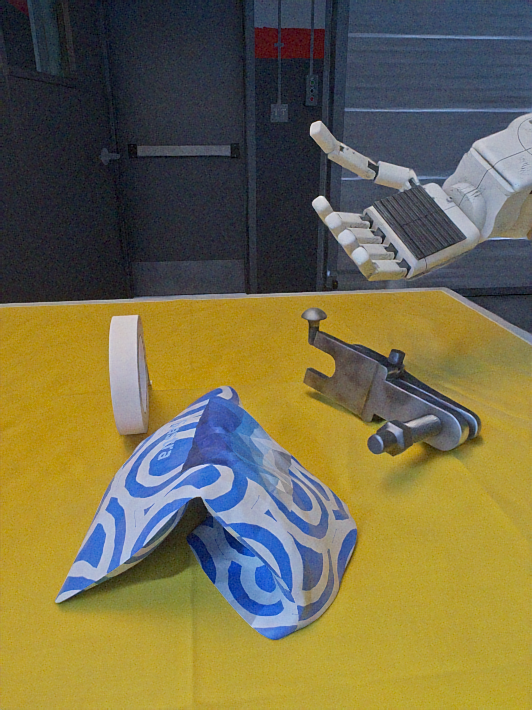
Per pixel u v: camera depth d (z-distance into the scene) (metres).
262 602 0.292
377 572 0.314
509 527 0.350
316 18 3.230
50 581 0.308
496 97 3.440
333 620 0.282
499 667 0.256
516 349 0.648
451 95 3.404
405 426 0.386
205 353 0.640
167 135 3.531
